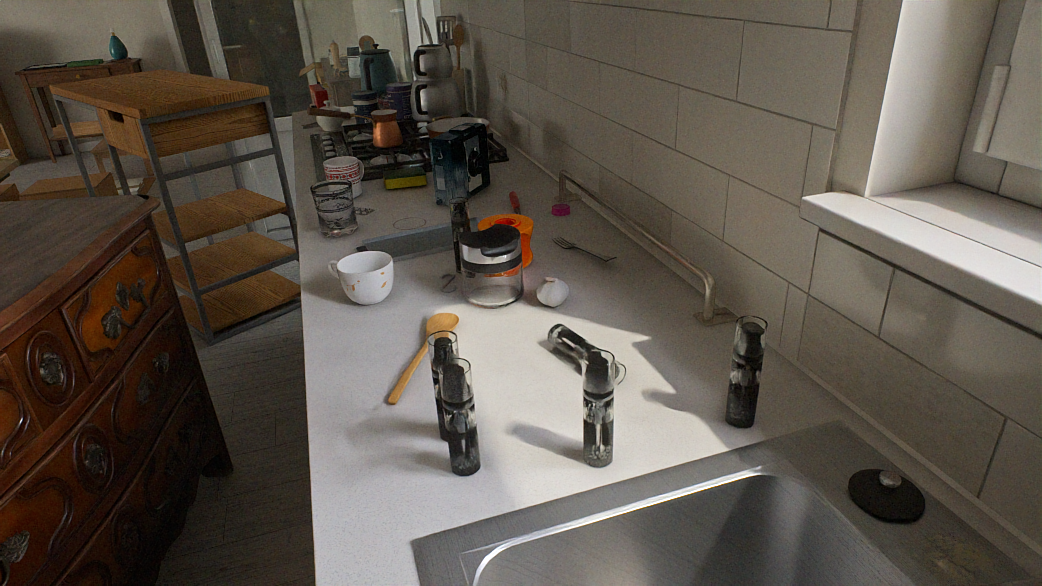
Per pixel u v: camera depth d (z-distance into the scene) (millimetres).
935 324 649
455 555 612
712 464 702
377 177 1700
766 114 832
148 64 5895
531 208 1450
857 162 716
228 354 2701
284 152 3622
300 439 2190
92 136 5712
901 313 687
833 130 732
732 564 735
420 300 1082
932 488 660
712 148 961
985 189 709
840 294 766
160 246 1719
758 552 729
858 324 750
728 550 724
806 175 784
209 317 2861
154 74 3100
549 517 647
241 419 2304
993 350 595
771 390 818
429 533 640
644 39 1091
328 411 824
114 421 1429
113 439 1423
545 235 1306
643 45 1098
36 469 1197
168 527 1634
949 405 651
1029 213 650
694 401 806
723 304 1010
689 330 956
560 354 915
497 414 802
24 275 1280
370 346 959
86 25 5635
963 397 634
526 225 1151
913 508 626
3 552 1122
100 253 1412
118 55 5614
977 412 622
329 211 1322
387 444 762
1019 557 583
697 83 967
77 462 1301
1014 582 427
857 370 763
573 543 647
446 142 1421
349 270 1100
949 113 703
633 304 1034
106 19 5661
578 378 861
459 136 1450
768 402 797
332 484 707
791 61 773
